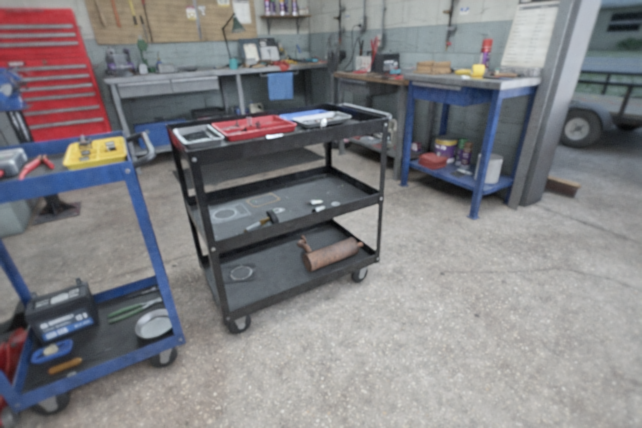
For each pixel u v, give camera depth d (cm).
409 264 188.6
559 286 168.4
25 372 118.5
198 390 124.1
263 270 167.5
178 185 305.2
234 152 110.9
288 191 170.2
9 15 265.8
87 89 304.3
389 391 121.4
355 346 139.6
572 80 212.6
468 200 258.8
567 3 184.6
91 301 136.9
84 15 322.2
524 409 114.0
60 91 295.3
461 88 213.9
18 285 132.1
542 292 164.9
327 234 196.4
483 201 256.5
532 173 234.1
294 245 187.0
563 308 155.0
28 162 113.7
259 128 146.4
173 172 335.9
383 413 114.3
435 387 122.2
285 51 431.7
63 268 195.6
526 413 112.8
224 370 131.3
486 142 208.8
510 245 202.3
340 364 132.1
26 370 119.5
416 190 278.7
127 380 128.7
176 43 368.6
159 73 317.3
